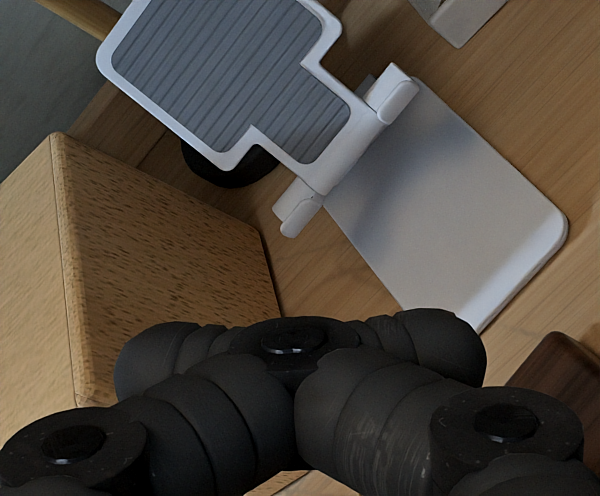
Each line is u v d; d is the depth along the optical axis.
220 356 0.130
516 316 0.316
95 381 0.283
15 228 0.342
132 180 0.362
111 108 0.475
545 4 0.353
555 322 0.306
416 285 0.342
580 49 0.335
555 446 0.104
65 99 0.502
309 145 0.323
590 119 0.323
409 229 0.353
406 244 0.352
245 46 0.316
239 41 0.315
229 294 0.367
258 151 0.416
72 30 0.479
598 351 0.292
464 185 0.342
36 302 0.315
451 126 0.356
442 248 0.339
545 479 0.098
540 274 0.315
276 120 0.321
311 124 0.321
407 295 0.343
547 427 0.108
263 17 0.313
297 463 0.131
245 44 0.315
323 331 0.134
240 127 0.323
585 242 0.308
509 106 0.348
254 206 0.429
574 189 0.318
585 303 0.301
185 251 0.361
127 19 0.317
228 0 0.312
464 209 0.339
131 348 0.137
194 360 0.133
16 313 0.321
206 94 0.321
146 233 0.348
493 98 0.355
